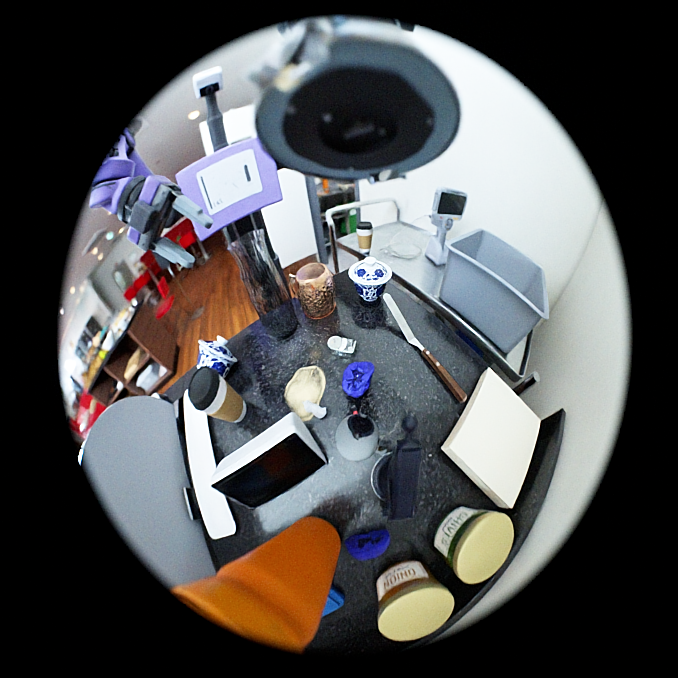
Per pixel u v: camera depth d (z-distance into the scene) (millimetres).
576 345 127
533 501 63
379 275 333
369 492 176
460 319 343
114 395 680
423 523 135
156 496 77
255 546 119
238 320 1812
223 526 126
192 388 173
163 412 195
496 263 444
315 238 1949
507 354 293
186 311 2090
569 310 187
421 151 66
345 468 200
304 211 1608
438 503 148
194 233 3198
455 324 361
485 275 267
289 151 68
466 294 337
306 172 96
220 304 2108
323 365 305
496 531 58
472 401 209
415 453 134
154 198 79
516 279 391
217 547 100
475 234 400
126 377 827
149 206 78
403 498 125
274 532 139
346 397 265
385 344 318
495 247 419
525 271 345
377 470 186
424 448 201
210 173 265
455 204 384
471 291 320
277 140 55
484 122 179
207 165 243
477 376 251
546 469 77
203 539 99
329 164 89
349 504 168
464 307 360
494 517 70
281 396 274
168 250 140
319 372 297
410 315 356
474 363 267
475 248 463
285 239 1695
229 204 367
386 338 326
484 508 119
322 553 80
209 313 2023
